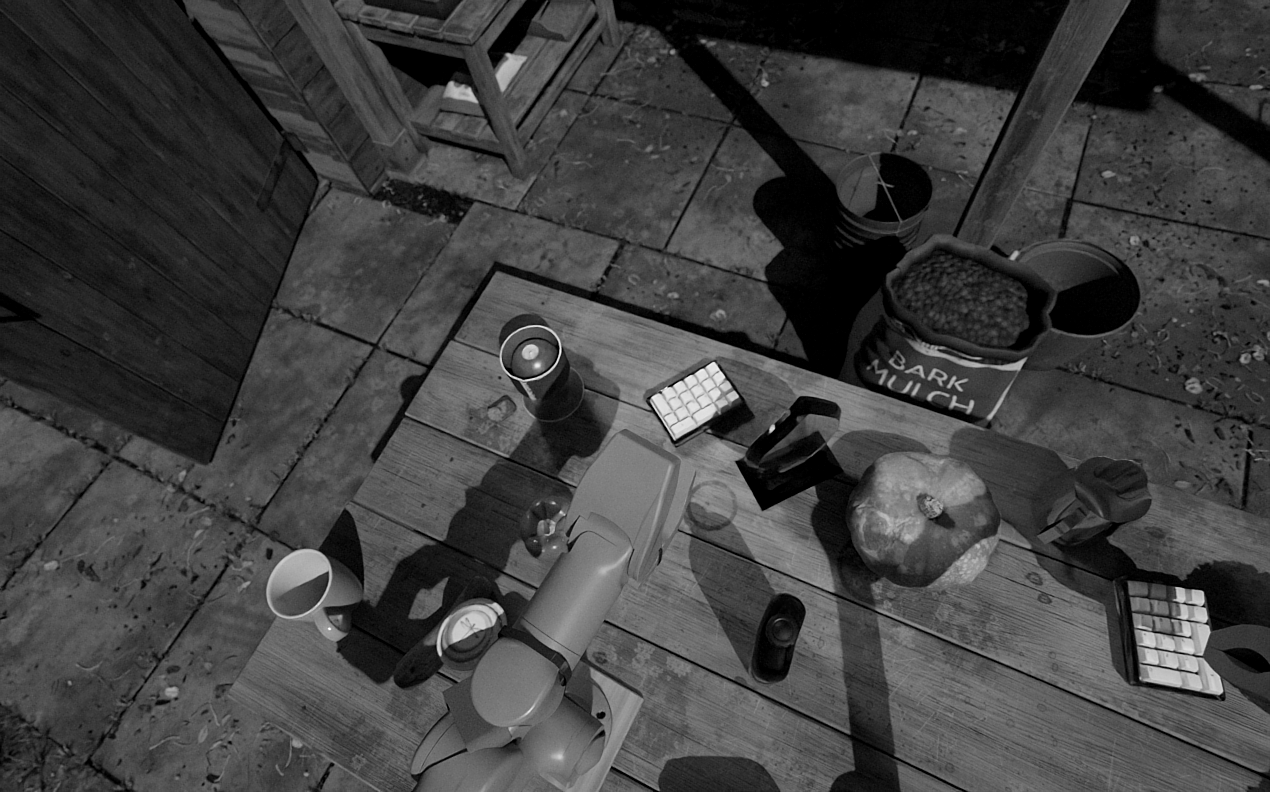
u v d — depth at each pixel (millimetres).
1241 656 637
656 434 955
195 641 1716
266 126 2130
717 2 2581
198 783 1562
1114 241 1883
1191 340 1727
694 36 2519
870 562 776
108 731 1648
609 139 2330
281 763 1556
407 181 2365
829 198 2088
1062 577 801
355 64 1991
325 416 1974
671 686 804
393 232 2266
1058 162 2036
